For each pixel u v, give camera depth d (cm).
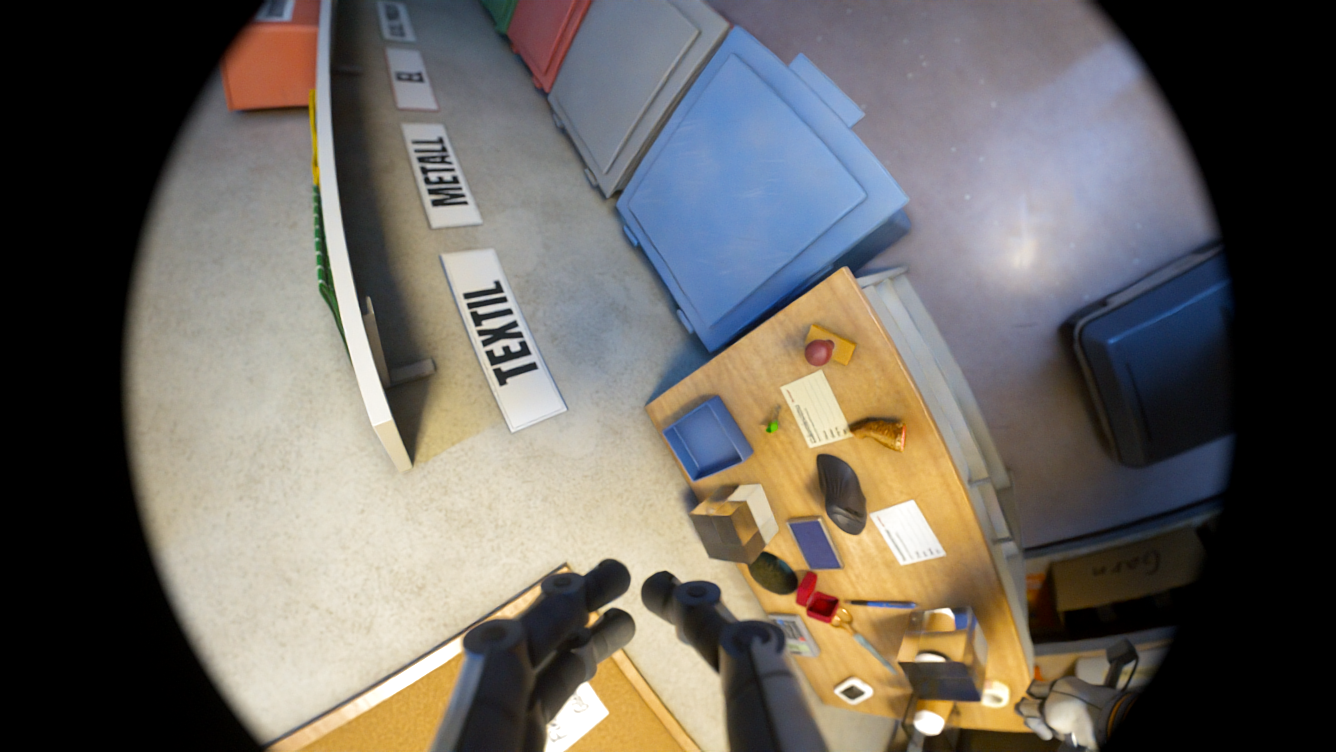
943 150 87.3
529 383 61.7
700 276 69.6
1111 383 59.2
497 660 6.4
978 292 94.4
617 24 60.8
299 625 26.9
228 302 33.3
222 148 35.6
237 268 35.2
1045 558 87.3
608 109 71.0
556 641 8.6
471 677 5.9
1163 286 46.8
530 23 79.1
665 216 70.5
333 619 29.9
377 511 39.2
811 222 51.5
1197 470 52.8
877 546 46.9
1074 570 75.5
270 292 38.3
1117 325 55.6
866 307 39.3
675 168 64.9
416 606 37.0
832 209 48.6
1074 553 79.7
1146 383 51.3
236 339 33.1
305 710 22.4
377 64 66.4
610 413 69.9
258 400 33.3
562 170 93.1
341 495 36.9
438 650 34.9
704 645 9.3
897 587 46.0
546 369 64.9
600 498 61.0
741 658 7.8
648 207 72.8
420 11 86.4
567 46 74.8
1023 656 33.5
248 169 39.0
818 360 38.5
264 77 35.8
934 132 86.9
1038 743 57.0
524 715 5.7
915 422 38.9
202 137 32.7
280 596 26.8
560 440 61.2
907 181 98.4
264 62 33.6
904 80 86.0
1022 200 76.8
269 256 39.3
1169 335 45.3
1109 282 65.7
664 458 72.9
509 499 51.6
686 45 53.4
